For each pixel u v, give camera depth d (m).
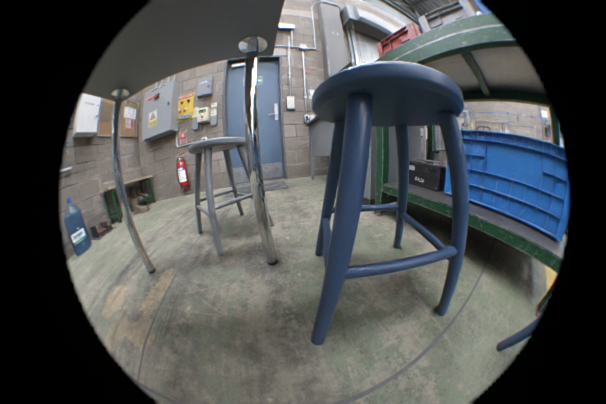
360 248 0.518
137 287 0.208
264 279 0.391
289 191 1.429
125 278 0.204
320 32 1.567
